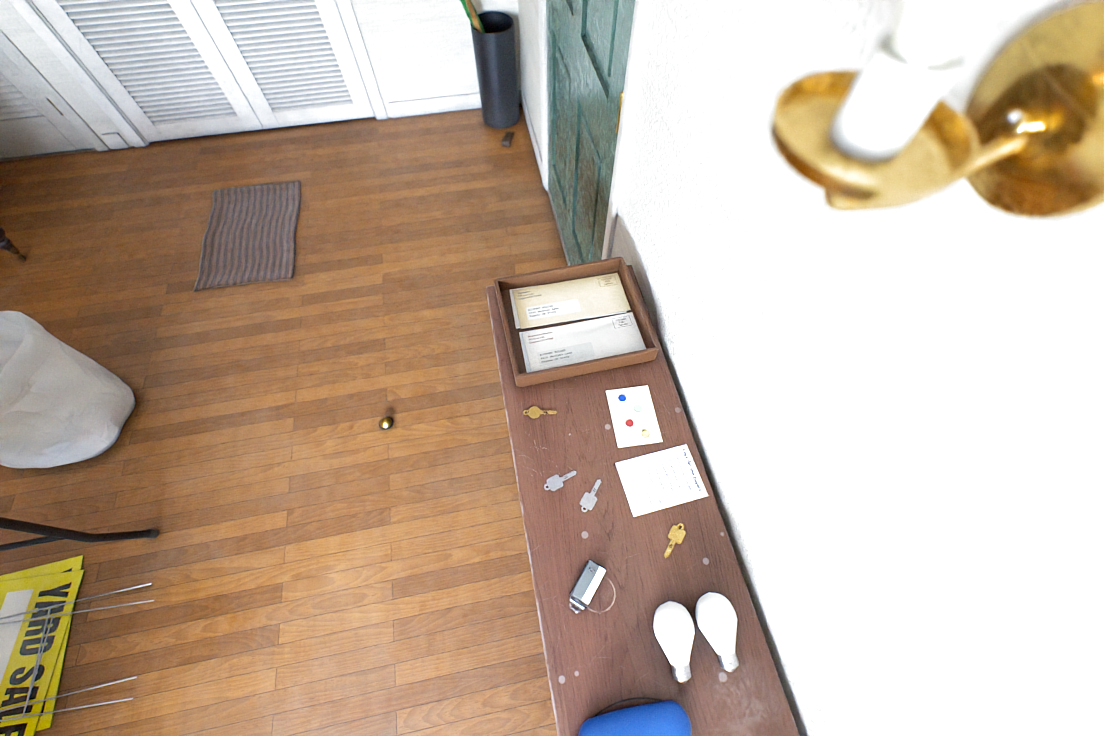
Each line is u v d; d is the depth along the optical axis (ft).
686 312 2.934
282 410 5.935
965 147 0.842
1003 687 1.254
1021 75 0.934
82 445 5.330
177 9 6.850
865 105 0.791
